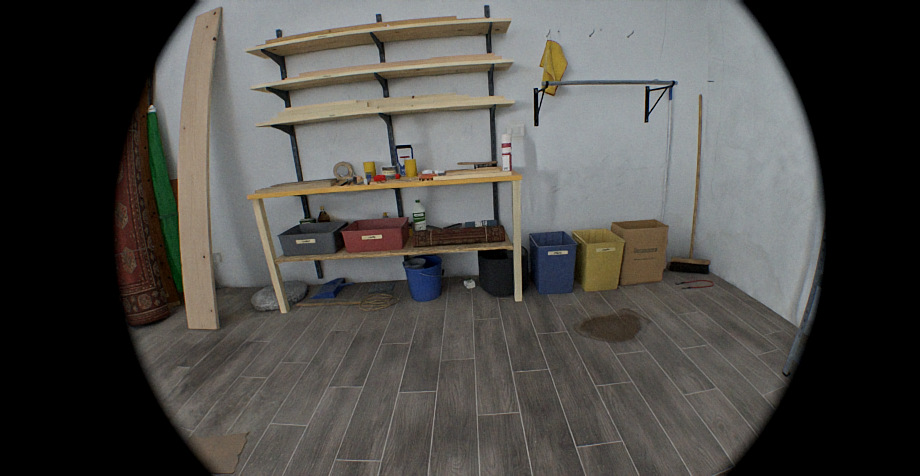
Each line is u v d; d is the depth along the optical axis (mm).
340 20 1938
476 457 1019
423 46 2001
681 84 2074
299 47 1848
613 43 1998
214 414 1180
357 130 2151
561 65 1963
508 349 1584
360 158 2206
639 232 2037
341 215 2325
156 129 1976
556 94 2099
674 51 2008
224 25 1906
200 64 1839
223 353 1614
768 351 1316
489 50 1991
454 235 1982
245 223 2332
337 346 1681
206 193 1841
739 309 1705
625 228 2229
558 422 1135
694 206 2172
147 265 1856
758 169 1716
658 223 2167
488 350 1587
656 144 2199
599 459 965
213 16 1838
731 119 1896
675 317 1718
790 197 1485
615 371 1366
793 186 1455
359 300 2189
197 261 1842
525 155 2215
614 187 2289
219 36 1927
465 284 2284
